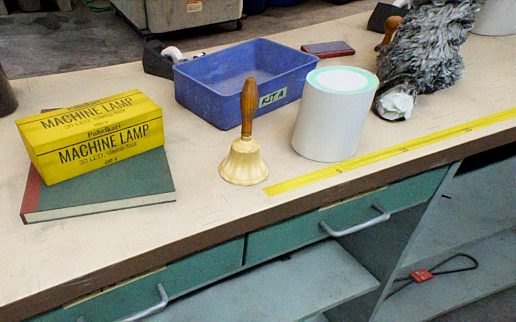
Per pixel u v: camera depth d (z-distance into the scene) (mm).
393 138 673
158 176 567
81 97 818
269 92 721
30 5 4272
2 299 435
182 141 682
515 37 973
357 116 573
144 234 504
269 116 746
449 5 751
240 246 623
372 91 558
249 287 999
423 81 757
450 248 1055
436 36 742
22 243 497
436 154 645
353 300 1142
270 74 882
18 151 660
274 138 684
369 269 1037
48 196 534
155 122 598
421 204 835
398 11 1031
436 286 1408
